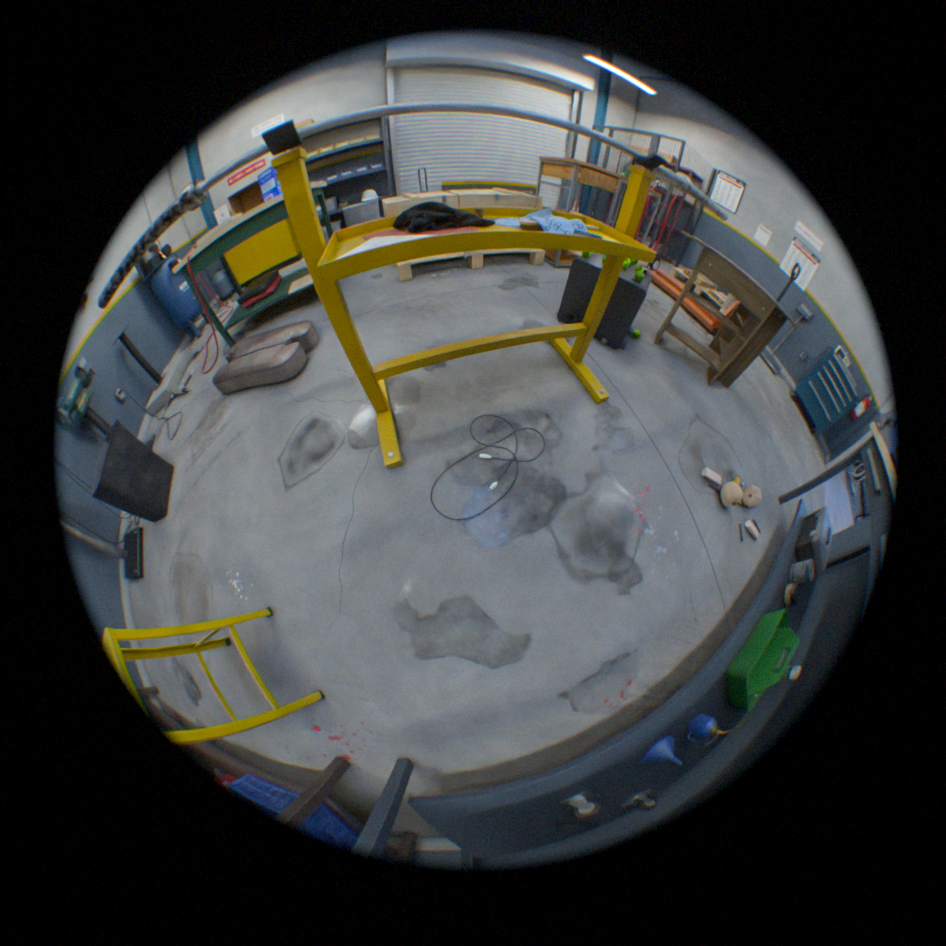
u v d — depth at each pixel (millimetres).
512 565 697
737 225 1034
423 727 432
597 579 669
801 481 798
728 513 746
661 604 608
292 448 859
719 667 316
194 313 1243
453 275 1514
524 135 1514
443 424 919
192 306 1171
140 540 486
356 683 491
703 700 266
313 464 831
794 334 1063
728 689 247
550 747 383
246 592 576
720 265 601
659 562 680
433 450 869
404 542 721
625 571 675
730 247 1384
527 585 668
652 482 822
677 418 975
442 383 1012
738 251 1300
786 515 698
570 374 1060
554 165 990
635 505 781
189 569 550
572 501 791
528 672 538
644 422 952
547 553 713
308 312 1351
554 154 1821
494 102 944
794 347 1136
